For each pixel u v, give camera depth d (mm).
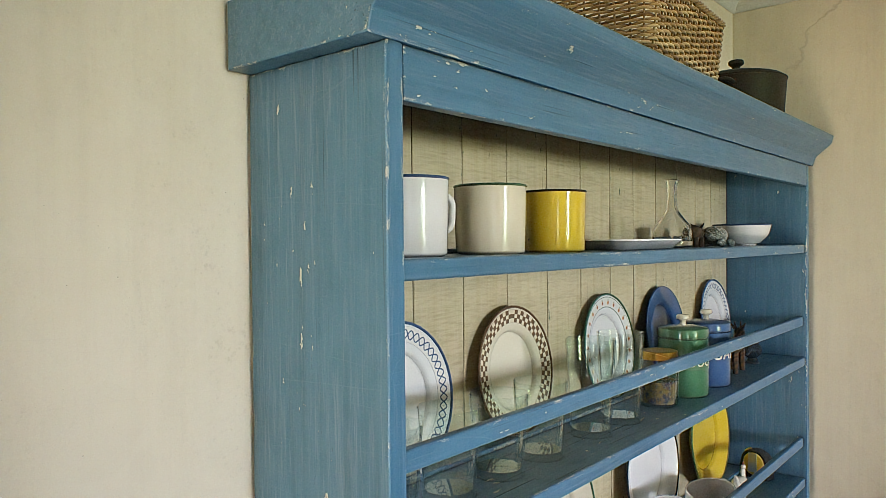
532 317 1100
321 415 672
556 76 811
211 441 711
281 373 711
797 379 1716
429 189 702
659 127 1047
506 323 1050
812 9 1779
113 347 636
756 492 1615
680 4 1050
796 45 1804
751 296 1782
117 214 639
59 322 601
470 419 1006
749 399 1788
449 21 650
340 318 653
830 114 1757
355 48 635
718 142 1238
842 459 1751
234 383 731
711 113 1155
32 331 585
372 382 627
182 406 687
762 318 1766
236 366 733
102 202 629
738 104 1187
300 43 645
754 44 1869
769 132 1388
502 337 1054
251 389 747
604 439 1020
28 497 583
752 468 1708
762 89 1440
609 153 1330
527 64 764
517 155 1096
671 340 1287
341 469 655
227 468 725
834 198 1754
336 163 653
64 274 604
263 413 731
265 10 678
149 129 662
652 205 1474
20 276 578
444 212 720
